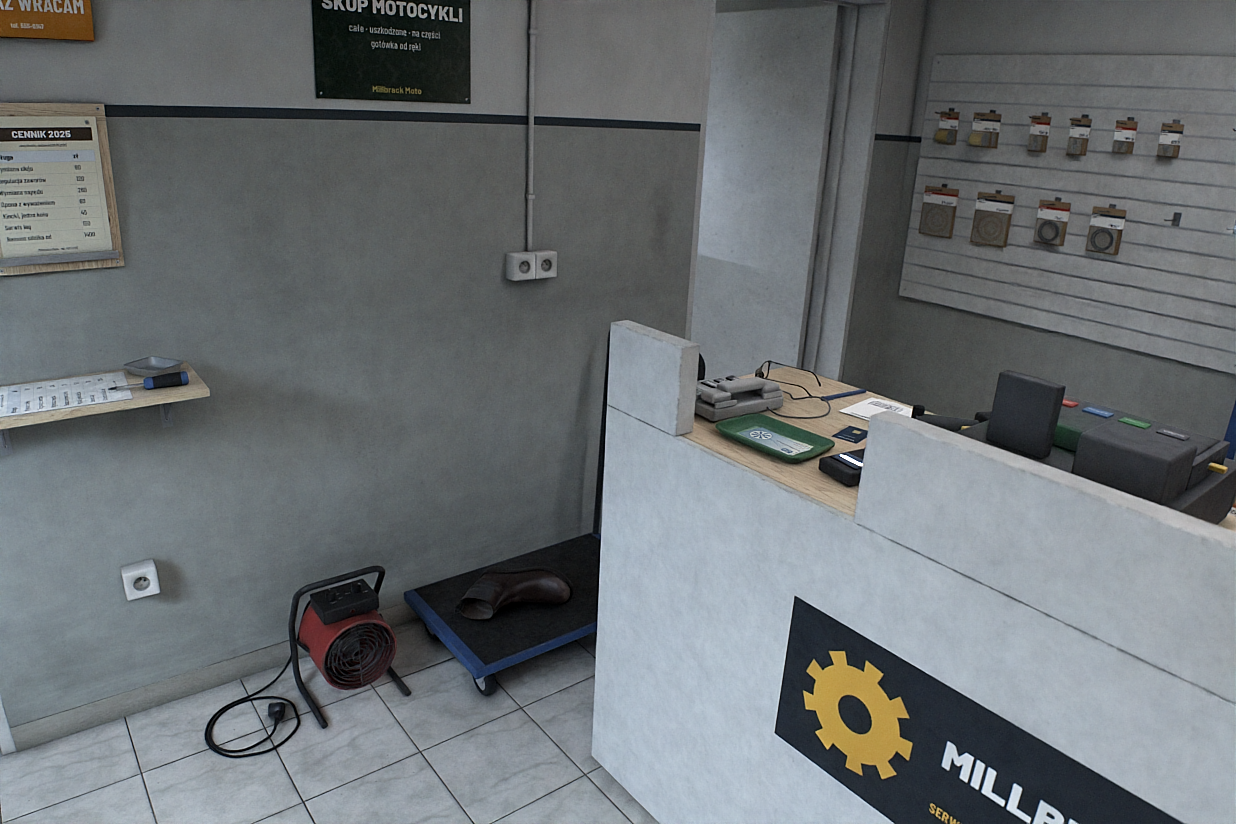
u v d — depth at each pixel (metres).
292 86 1.911
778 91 3.537
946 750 1.208
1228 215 2.563
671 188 2.721
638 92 2.527
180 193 1.830
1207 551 0.884
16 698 1.911
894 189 3.482
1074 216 2.955
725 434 1.595
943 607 1.174
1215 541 0.876
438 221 2.245
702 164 2.776
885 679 1.279
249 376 2.050
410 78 2.076
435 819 1.849
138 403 1.677
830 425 1.692
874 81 3.221
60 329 1.758
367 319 2.202
